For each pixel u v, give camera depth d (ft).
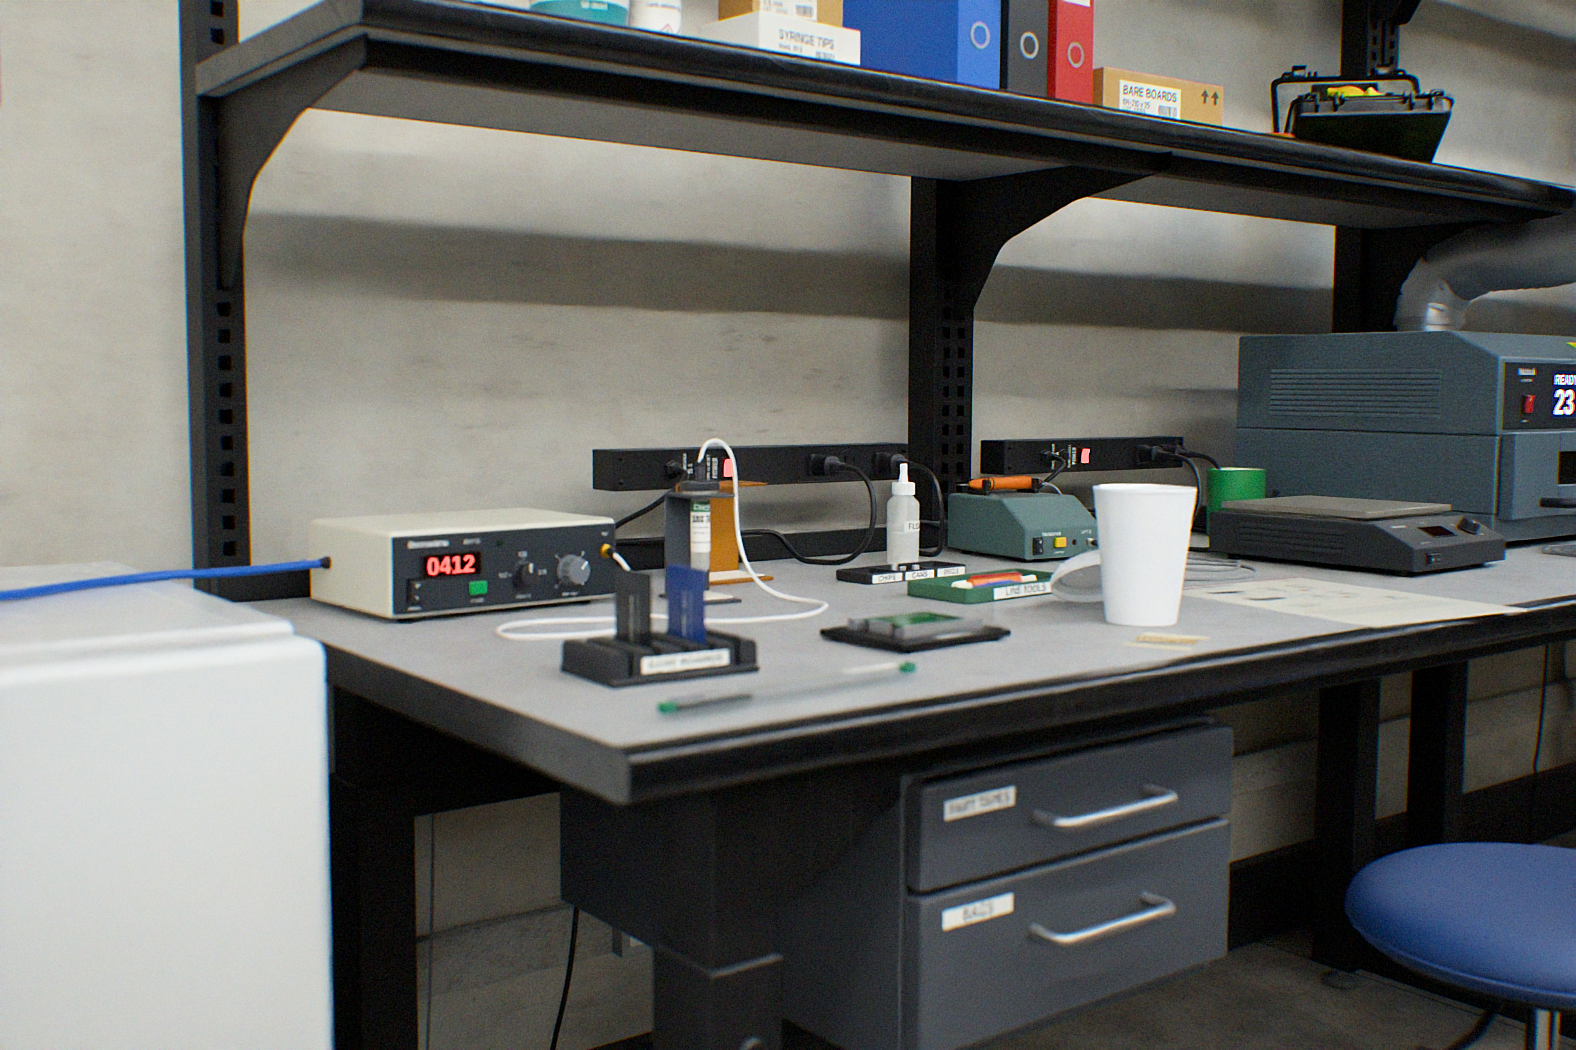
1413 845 9.021
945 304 6.709
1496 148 10.202
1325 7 8.963
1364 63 8.485
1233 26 8.469
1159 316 8.262
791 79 4.524
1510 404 6.534
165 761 3.268
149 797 3.253
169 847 3.285
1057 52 5.344
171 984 3.308
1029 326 7.673
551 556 4.715
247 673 3.361
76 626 3.539
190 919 3.323
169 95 5.146
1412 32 9.518
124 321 5.111
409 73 4.033
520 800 6.134
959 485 6.294
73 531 5.061
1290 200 7.281
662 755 2.968
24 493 4.963
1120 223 8.024
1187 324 8.407
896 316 7.143
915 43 5.231
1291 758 9.153
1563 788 10.492
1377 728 8.379
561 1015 5.923
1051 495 6.331
